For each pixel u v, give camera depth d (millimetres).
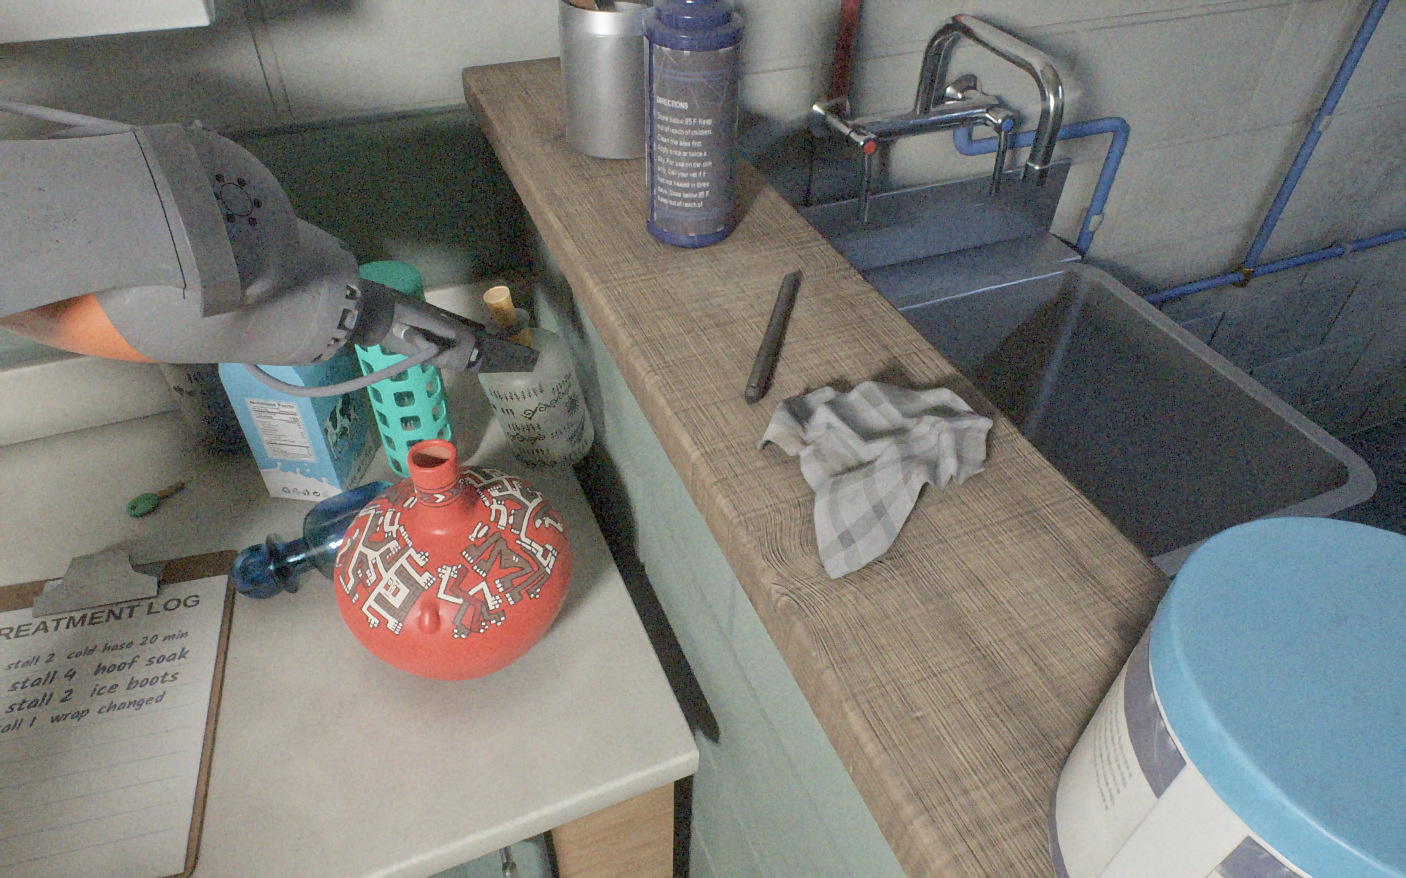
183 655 769
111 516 891
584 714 747
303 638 793
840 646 407
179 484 920
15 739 707
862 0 1051
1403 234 1832
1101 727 306
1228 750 233
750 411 528
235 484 929
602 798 707
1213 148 1468
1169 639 259
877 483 456
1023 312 1347
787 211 711
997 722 381
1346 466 1029
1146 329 1251
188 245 475
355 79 886
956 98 1176
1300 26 1370
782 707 603
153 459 952
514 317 773
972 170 1287
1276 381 2077
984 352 1366
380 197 970
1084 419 1395
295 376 800
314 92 879
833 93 1089
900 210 1264
